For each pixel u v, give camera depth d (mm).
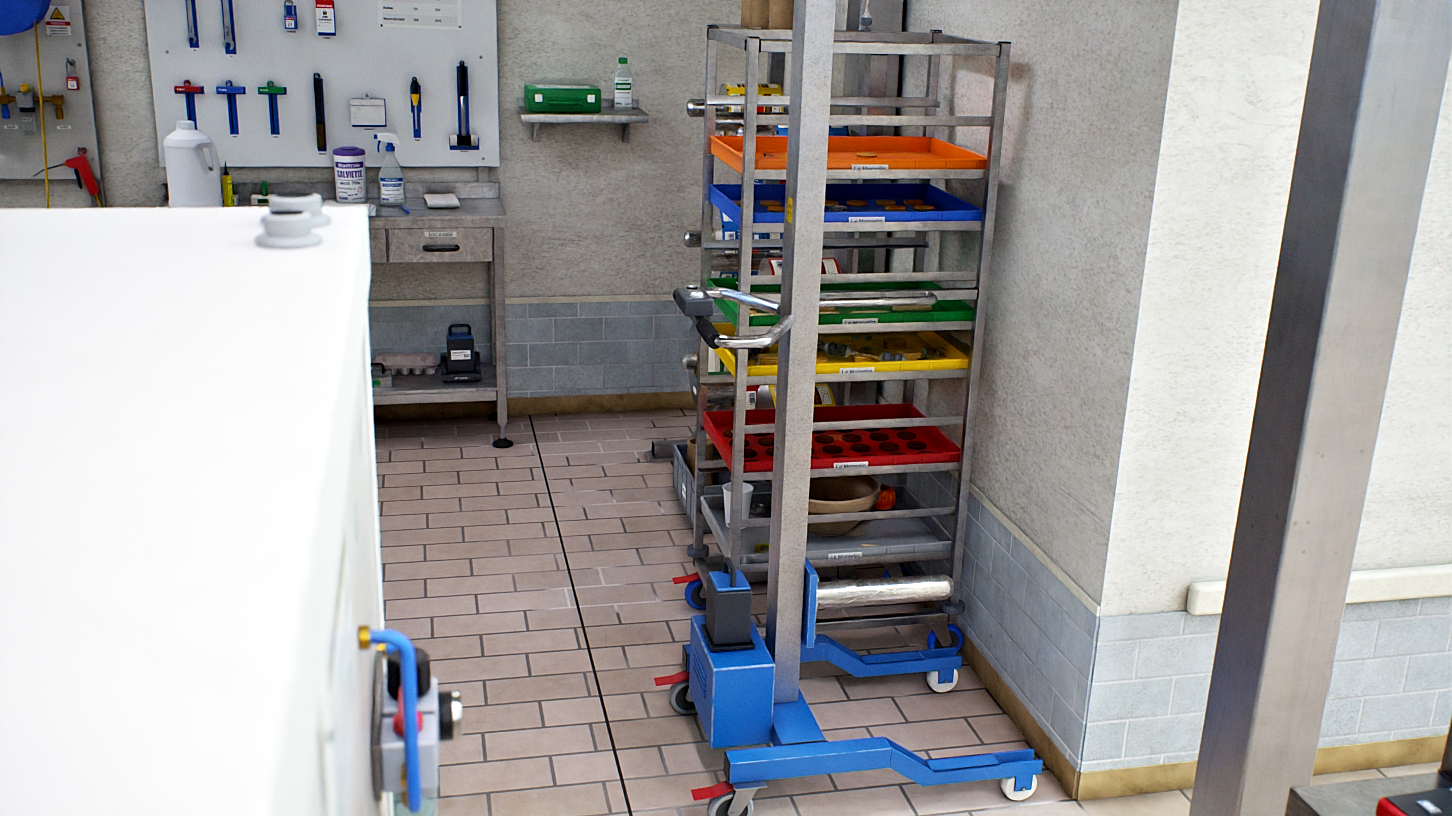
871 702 3484
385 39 4933
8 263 970
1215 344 2812
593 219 5337
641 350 5541
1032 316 3233
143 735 407
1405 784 1606
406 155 5076
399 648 978
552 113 4959
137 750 399
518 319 5391
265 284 936
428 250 4825
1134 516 2902
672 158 5328
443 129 5075
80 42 4714
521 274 5344
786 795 3088
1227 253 2751
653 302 5488
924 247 3735
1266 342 2096
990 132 3251
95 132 4814
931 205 3609
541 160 5222
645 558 4261
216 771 391
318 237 1060
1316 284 1973
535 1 5036
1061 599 3127
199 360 765
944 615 3631
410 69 4984
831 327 3330
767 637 3142
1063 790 3141
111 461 616
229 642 462
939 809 3056
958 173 3276
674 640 3762
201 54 4818
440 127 5071
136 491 584
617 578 4120
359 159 4911
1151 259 2719
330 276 964
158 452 628
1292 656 2144
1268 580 2114
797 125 2729
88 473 601
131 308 865
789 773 2924
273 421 673
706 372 3746
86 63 4739
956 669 3659
